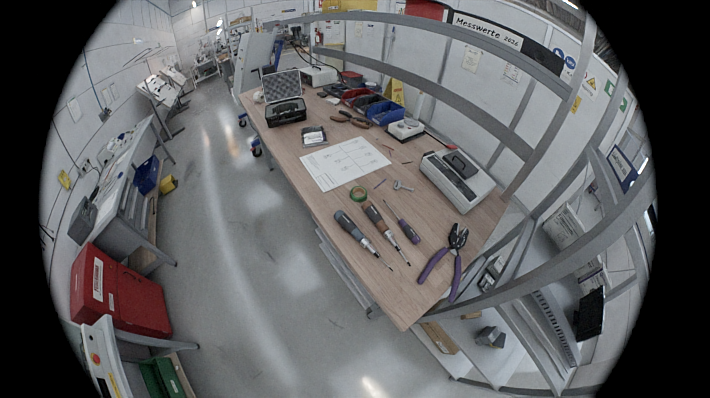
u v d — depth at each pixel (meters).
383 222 0.548
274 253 1.420
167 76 2.686
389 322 1.153
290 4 6.452
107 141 0.918
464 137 2.095
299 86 0.902
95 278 0.342
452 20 0.276
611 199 0.088
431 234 0.559
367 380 0.914
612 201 0.084
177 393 0.456
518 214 1.695
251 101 1.104
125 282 0.634
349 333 1.110
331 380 0.911
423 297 0.451
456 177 0.614
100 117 0.682
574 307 0.285
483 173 0.640
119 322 0.414
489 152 1.876
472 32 0.259
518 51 0.199
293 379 0.895
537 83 0.925
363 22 2.169
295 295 1.246
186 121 2.882
